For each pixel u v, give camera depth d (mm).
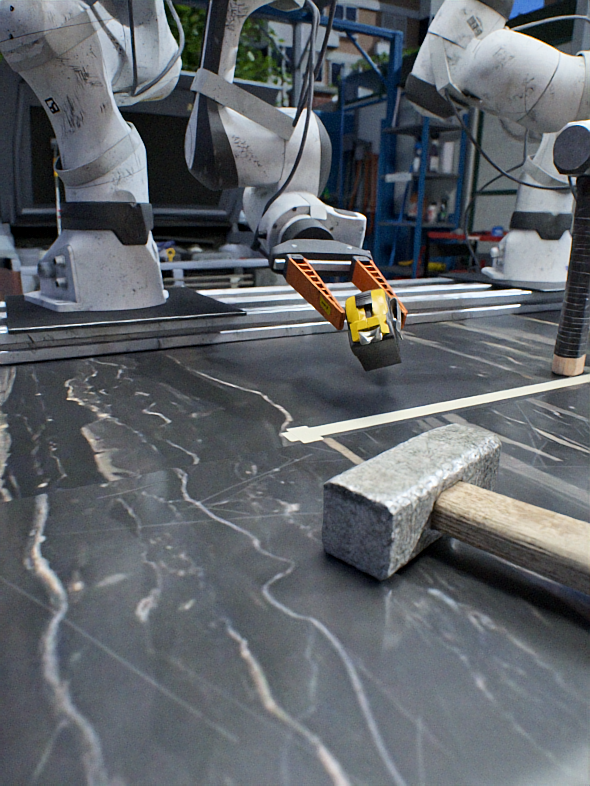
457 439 330
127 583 264
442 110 908
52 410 501
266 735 187
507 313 1013
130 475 379
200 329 754
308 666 217
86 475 378
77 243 722
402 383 594
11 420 476
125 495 347
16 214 2798
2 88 2188
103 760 177
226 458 401
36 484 364
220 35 609
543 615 245
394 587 264
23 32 598
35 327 630
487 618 243
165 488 356
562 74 795
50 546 292
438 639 231
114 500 340
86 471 384
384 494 262
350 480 276
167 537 302
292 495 349
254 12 3930
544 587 264
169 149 2773
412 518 268
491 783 171
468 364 673
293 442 437
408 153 4674
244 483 364
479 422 476
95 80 654
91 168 691
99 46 649
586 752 181
